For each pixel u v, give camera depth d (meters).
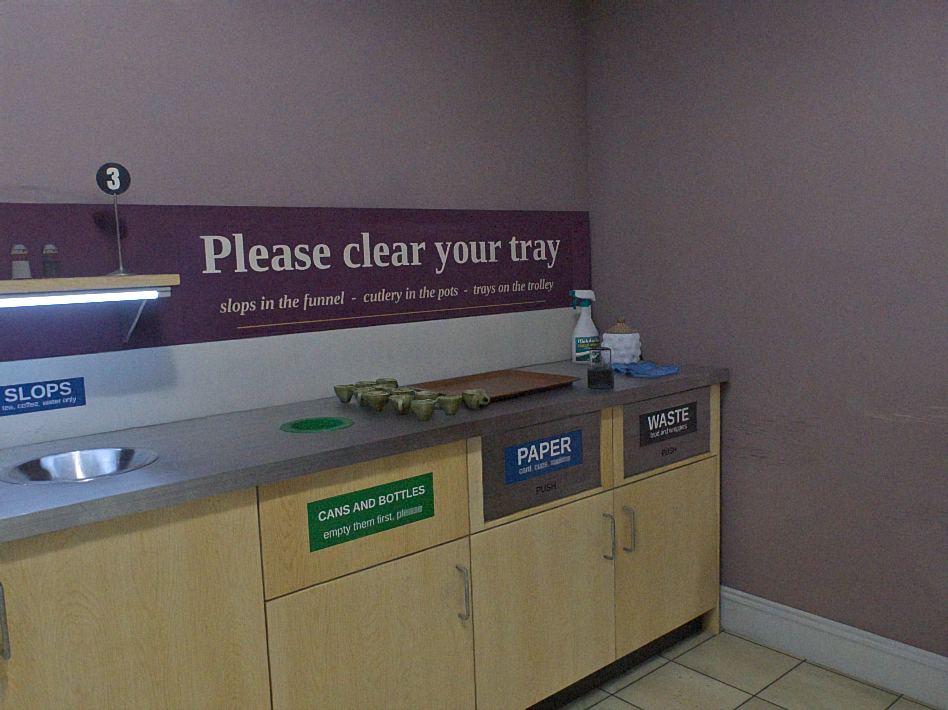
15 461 1.736
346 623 1.823
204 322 2.154
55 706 1.434
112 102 2.009
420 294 2.613
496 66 2.814
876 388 2.407
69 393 1.948
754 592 2.792
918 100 2.238
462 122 2.733
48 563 1.410
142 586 1.519
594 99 3.097
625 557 2.469
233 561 1.635
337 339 2.423
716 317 2.793
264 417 2.137
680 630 2.795
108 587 1.479
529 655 2.221
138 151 2.057
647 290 3.002
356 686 1.853
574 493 2.315
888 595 2.444
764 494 2.724
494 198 2.850
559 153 3.046
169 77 2.094
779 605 2.716
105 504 1.442
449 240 2.675
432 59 2.634
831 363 2.502
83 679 1.461
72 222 1.928
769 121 2.573
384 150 2.538
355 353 2.467
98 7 1.973
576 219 3.067
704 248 2.800
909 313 2.314
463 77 2.723
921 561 2.361
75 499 1.431
